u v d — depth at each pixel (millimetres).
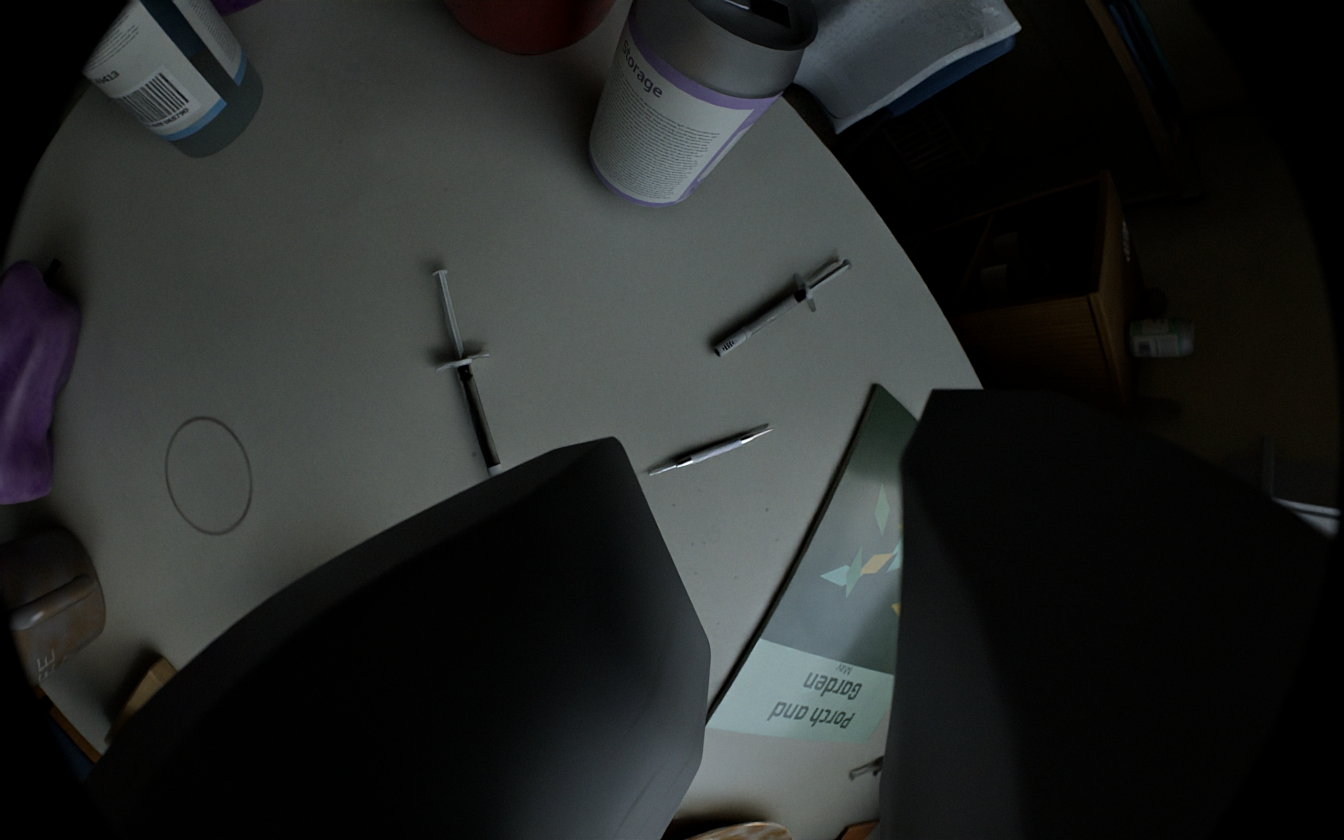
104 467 109
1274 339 249
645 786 55
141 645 116
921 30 275
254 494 149
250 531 148
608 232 200
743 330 222
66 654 65
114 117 79
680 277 215
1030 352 556
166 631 125
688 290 217
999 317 559
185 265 124
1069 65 728
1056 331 485
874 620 283
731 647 245
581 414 203
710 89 107
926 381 288
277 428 152
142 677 105
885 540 278
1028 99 969
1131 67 392
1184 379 422
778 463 244
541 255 190
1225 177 375
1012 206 664
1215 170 407
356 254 159
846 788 312
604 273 201
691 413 223
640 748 54
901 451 276
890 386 274
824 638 266
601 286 201
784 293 238
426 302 174
